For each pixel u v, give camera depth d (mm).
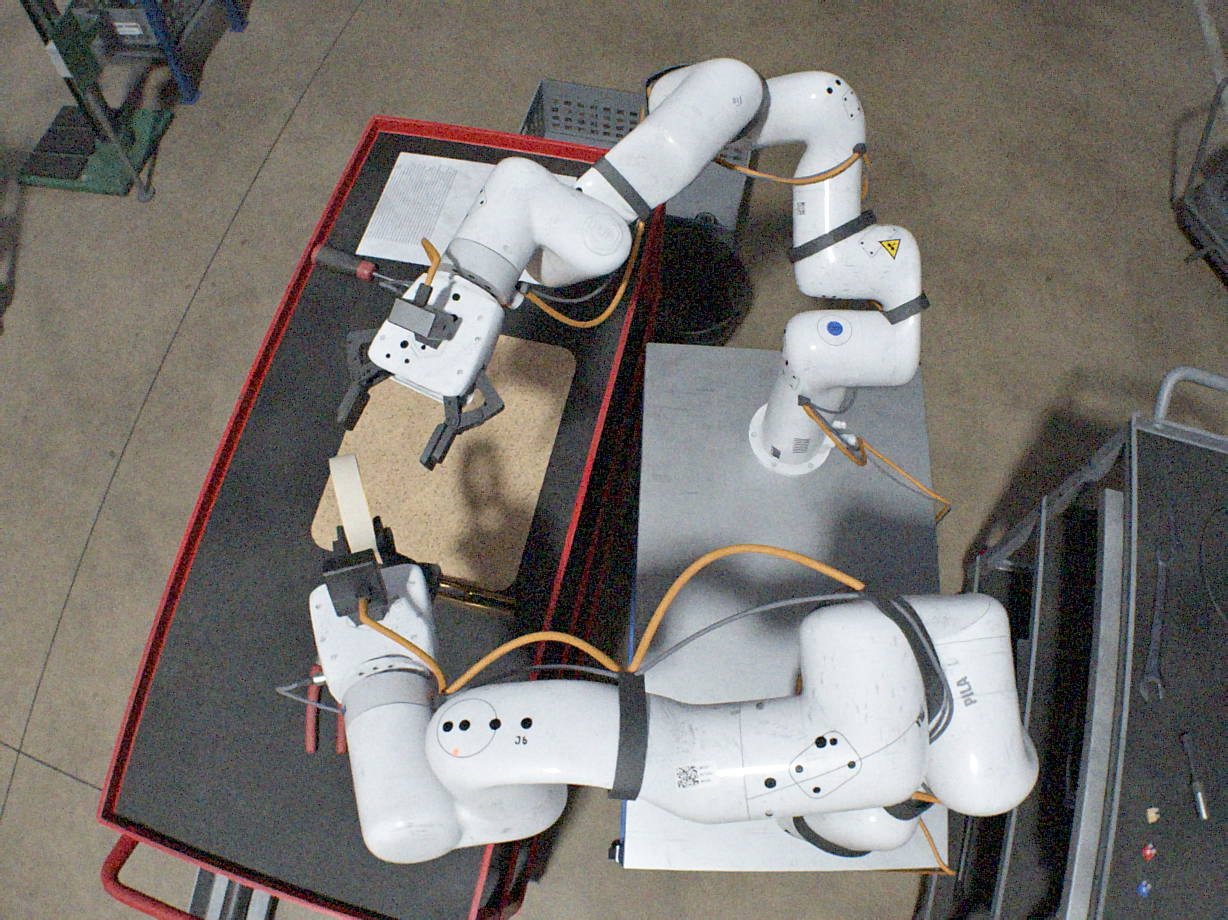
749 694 1239
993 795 628
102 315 2346
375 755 637
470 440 1250
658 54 2768
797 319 1126
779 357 1450
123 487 2142
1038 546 1558
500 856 1345
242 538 1186
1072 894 1030
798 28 2845
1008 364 2346
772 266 2444
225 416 2228
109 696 1928
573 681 608
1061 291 2450
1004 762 632
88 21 1986
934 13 2921
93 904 1725
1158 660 1138
